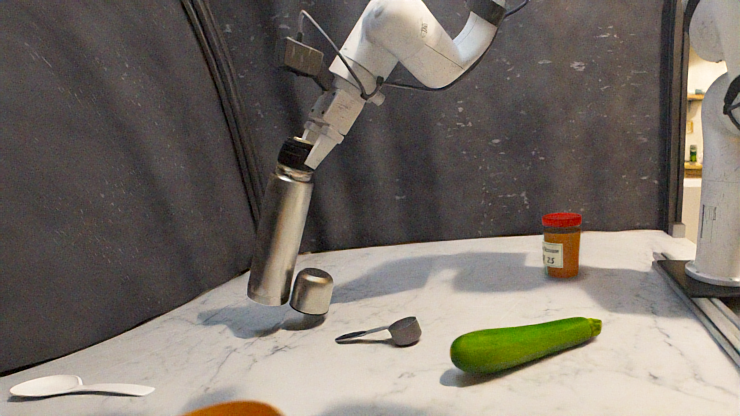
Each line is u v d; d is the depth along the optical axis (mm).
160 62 799
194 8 852
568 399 413
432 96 956
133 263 728
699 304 554
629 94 944
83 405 454
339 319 656
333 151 1049
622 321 571
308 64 453
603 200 1064
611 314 596
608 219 1083
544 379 450
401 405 423
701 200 578
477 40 501
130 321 715
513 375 463
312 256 1125
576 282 733
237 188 1015
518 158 1040
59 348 605
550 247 721
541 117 970
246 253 1074
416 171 1059
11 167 585
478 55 509
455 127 996
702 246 596
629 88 937
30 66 617
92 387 475
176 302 810
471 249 1013
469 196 1078
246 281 952
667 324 552
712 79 3086
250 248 1084
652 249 913
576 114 977
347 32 893
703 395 397
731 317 490
